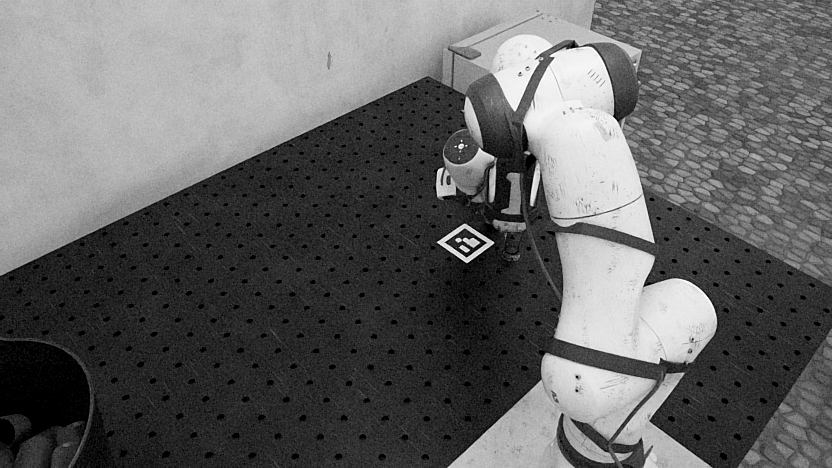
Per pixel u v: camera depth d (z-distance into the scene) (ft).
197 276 4.374
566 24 7.222
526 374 3.817
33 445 2.917
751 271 4.501
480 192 3.990
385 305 4.208
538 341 4.005
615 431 2.703
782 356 3.941
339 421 3.558
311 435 3.489
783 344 4.012
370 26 6.385
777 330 4.098
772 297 4.323
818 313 4.212
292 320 4.098
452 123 5.883
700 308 2.547
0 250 4.688
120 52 4.653
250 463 3.358
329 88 6.384
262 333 4.014
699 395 3.721
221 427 3.514
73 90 4.531
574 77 2.432
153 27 4.747
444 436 3.513
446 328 4.072
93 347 3.925
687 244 4.703
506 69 2.529
